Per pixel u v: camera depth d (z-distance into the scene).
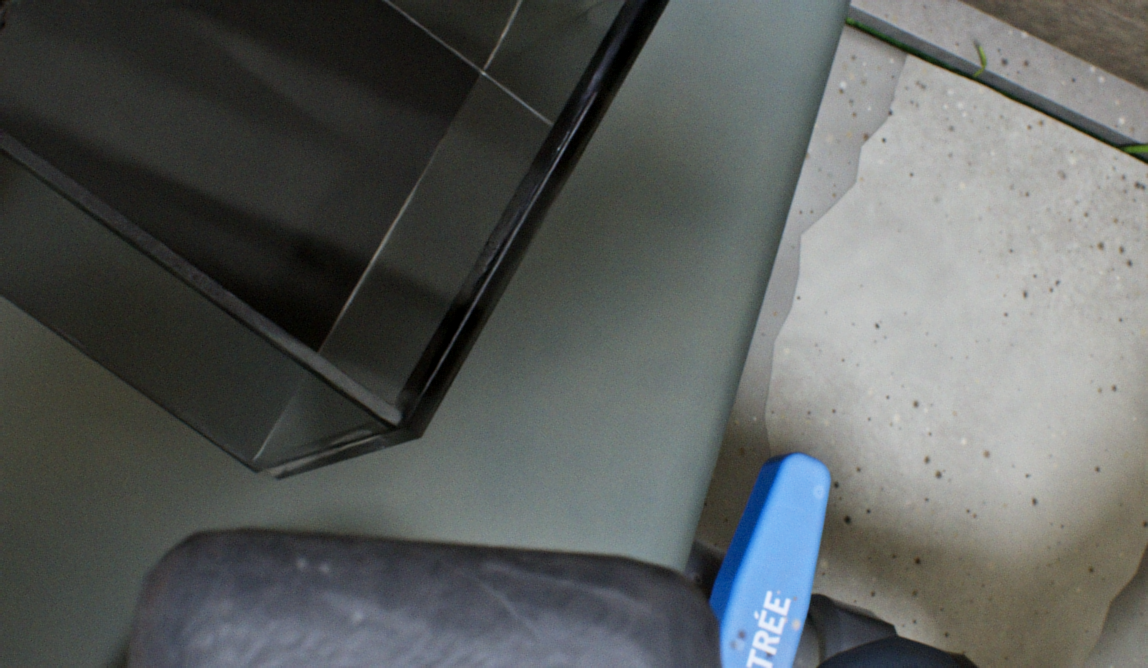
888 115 1.378
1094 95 1.417
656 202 0.548
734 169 0.554
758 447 1.338
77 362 0.508
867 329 1.359
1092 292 1.402
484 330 0.534
